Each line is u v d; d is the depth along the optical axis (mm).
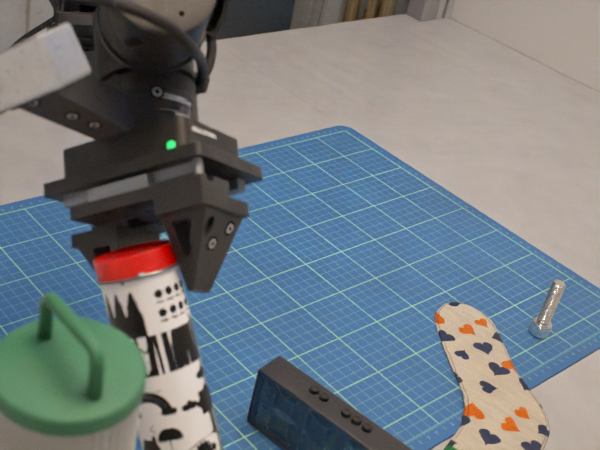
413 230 1004
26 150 1007
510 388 802
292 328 823
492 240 1016
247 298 849
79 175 506
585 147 1280
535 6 1523
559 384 828
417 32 1561
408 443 727
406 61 1437
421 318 870
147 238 546
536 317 882
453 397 783
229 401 731
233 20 3793
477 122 1287
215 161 486
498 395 791
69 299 802
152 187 481
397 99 1305
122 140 500
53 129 1057
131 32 464
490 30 1600
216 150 486
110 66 515
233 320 818
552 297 855
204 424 493
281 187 1032
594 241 1060
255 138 1127
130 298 476
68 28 422
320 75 1329
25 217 895
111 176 495
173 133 484
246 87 1249
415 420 751
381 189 1069
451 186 1112
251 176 520
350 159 1119
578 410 802
